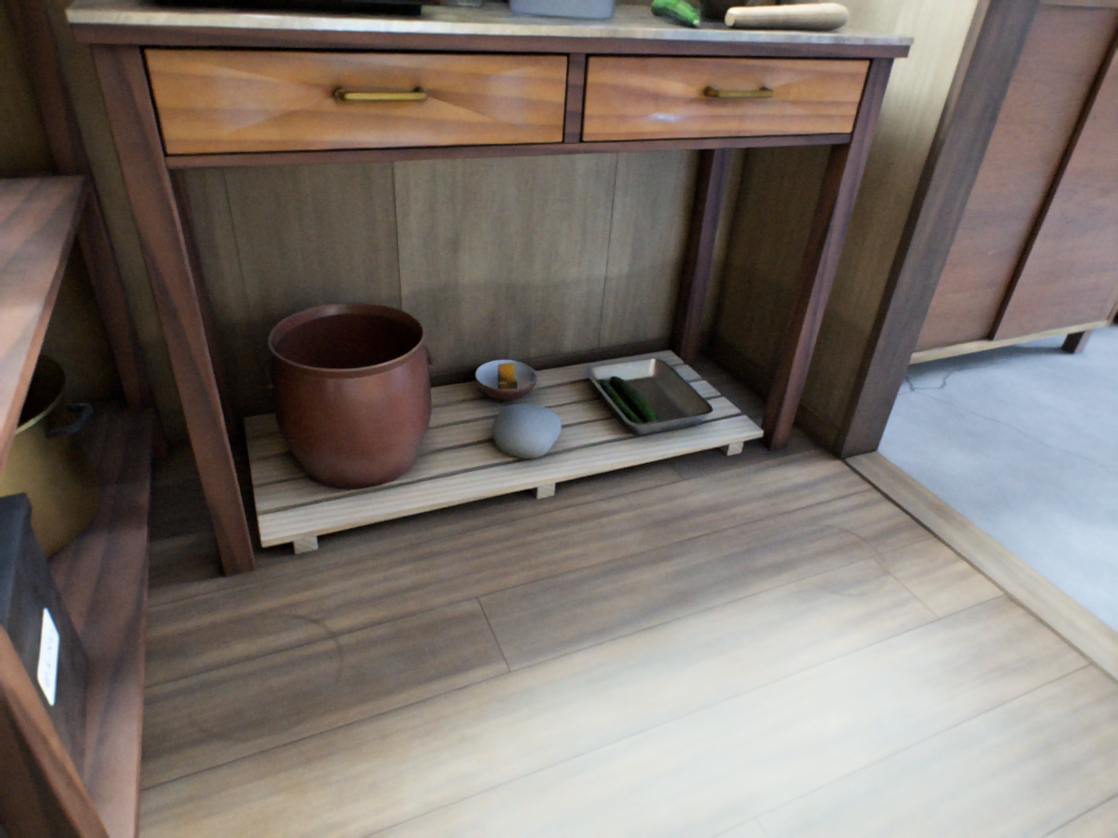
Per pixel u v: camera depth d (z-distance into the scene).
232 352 1.469
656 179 1.659
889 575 1.307
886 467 1.585
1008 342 1.935
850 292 1.497
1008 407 1.851
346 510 1.290
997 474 1.597
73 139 1.127
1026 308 1.893
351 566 1.242
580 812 0.913
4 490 0.956
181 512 1.328
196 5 0.868
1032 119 1.573
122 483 1.192
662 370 1.747
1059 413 1.842
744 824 0.913
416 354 1.275
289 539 1.234
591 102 1.041
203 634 1.104
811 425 1.661
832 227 1.348
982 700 1.093
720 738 1.012
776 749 1.003
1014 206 1.696
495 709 1.028
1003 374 2.005
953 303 1.790
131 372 1.342
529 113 1.013
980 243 1.715
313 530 1.245
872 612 1.229
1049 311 1.943
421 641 1.119
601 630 1.159
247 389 1.522
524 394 1.601
